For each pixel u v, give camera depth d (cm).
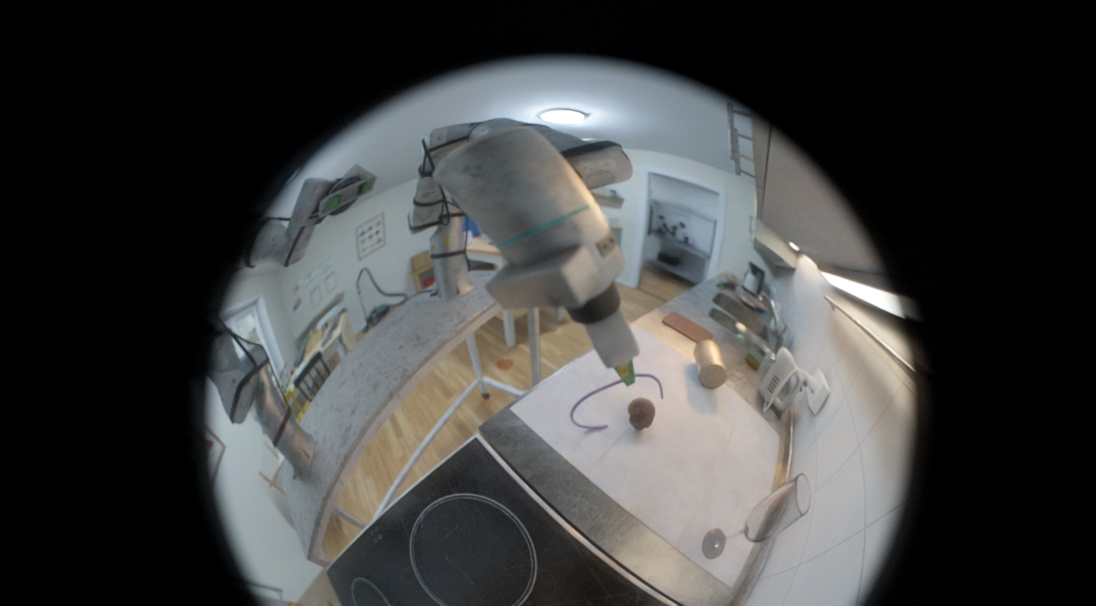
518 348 198.2
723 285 117.1
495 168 7.2
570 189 10.4
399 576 23.4
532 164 7.6
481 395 162.9
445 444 141.4
